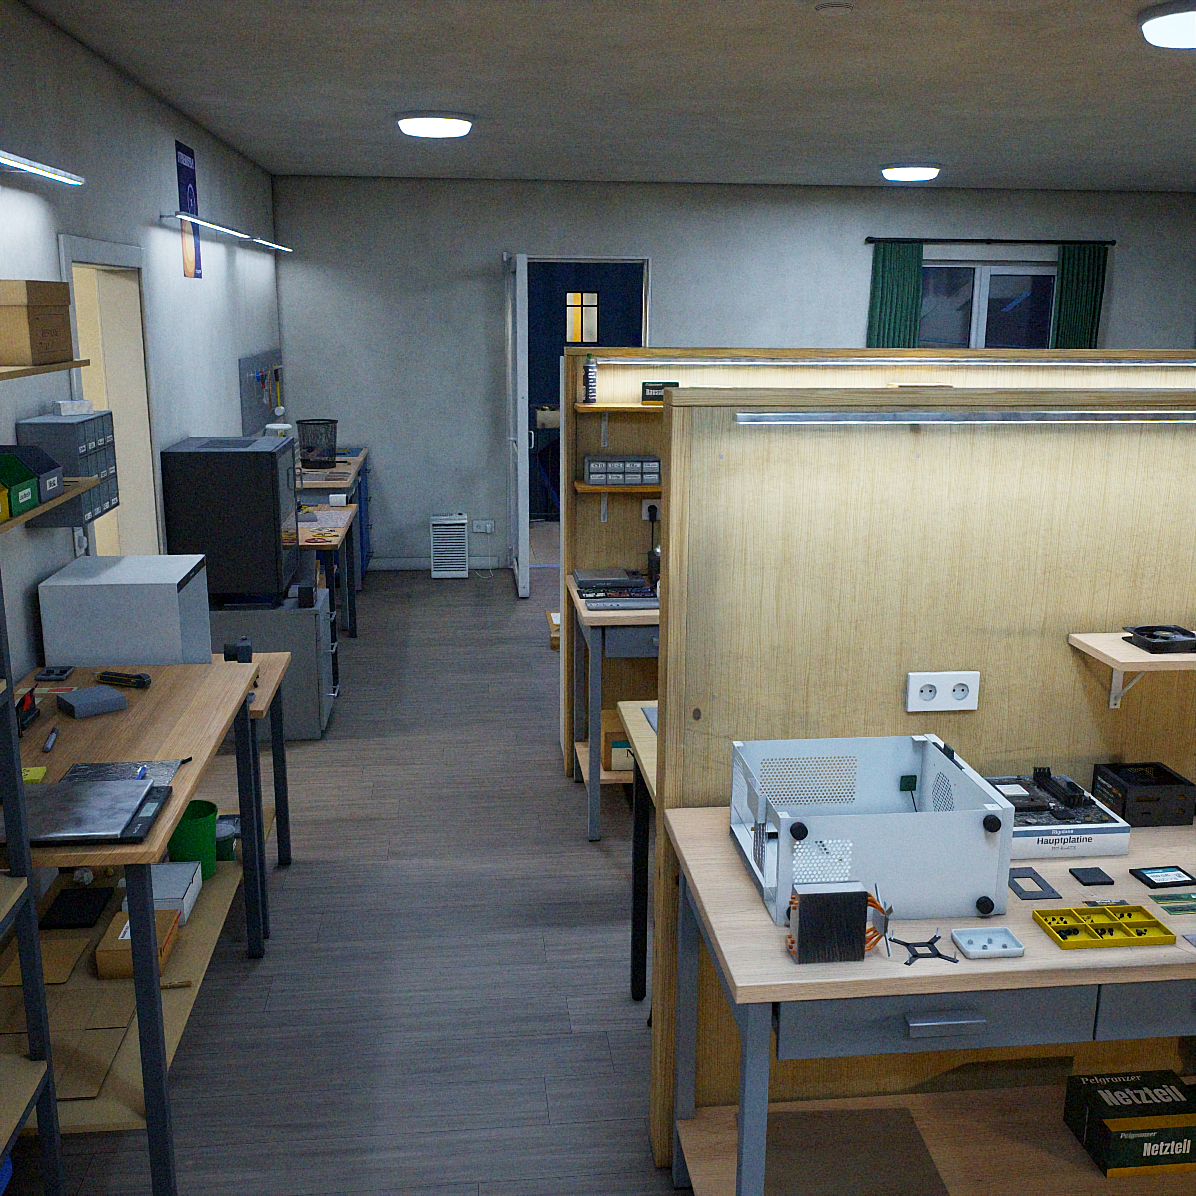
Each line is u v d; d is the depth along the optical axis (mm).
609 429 4920
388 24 3886
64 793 2575
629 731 3191
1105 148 6767
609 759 4789
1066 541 2625
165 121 5424
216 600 5669
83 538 4057
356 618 7816
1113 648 2558
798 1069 2847
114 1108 2580
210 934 3291
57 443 3542
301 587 5525
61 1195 2473
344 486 7299
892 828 2134
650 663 5160
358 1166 2861
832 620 2607
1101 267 9216
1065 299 9252
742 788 2393
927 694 2668
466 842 4583
